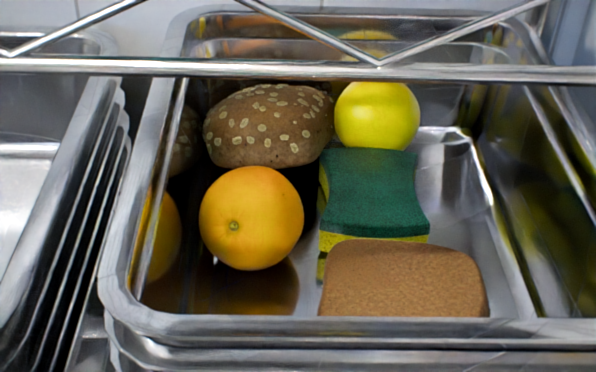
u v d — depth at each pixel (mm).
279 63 178
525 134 489
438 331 297
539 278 443
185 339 293
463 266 399
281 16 171
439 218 509
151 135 404
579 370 311
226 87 566
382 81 182
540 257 445
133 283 329
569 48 620
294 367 308
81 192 436
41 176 569
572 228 410
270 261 437
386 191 482
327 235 463
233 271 461
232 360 309
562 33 611
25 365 358
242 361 309
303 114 492
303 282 455
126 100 646
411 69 179
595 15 583
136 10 594
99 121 493
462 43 555
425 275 395
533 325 301
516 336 297
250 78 181
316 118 500
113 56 177
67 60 177
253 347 322
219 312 433
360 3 592
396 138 521
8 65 176
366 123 515
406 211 466
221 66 178
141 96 644
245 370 306
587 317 383
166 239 393
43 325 378
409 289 386
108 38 543
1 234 514
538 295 439
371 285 392
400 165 506
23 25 601
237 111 498
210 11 537
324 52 555
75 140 436
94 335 758
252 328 295
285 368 307
